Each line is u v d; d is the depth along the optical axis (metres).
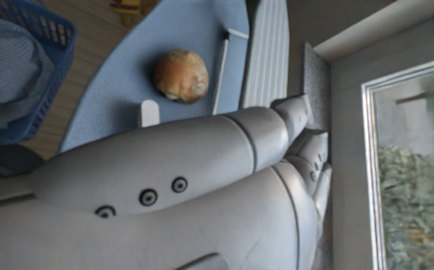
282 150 0.055
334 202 0.635
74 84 1.016
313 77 0.706
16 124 0.871
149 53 0.347
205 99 0.394
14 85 0.763
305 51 0.707
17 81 0.777
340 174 0.643
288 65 0.820
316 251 0.558
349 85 0.682
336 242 0.598
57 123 0.952
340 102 0.713
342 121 0.668
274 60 0.375
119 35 1.180
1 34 0.790
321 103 0.706
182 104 0.354
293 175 0.058
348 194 0.590
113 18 1.178
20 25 0.891
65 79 0.999
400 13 0.553
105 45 1.128
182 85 0.316
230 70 0.443
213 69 0.418
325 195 0.088
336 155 0.672
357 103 0.642
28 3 0.775
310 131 0.101
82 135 0.274
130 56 0.328
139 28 0.345
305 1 0.842
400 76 0.578
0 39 0.757
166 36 0.371
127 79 0.320
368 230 0.525
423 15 0.548
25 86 0.801
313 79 0.704
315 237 0.062
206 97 0.396
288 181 0.055
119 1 1.120
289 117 0.062
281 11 0.416
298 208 0.054
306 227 0.056
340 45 0.697
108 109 0.297
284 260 0.051
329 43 0.696
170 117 0.348
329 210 0.624
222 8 0.462
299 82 0.740
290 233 0.051
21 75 0.786
